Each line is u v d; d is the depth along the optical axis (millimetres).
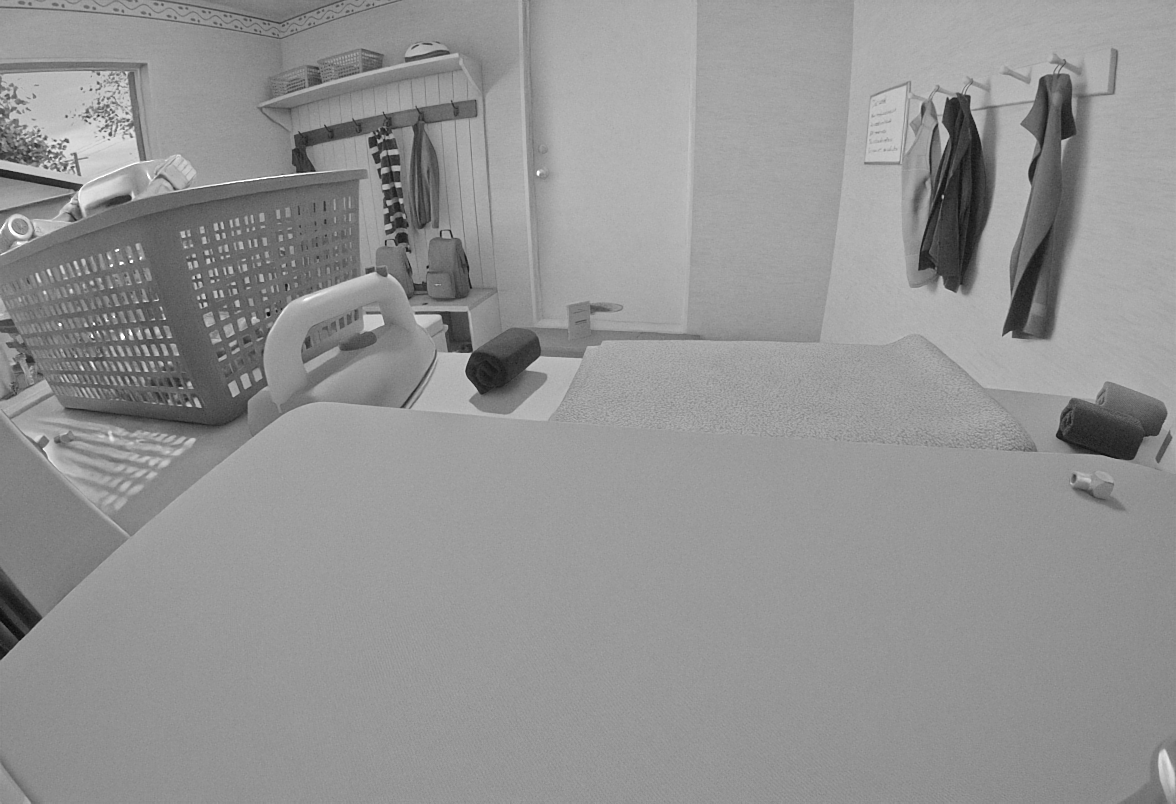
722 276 2568
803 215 2330
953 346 1194
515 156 2403
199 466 360
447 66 2077
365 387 401
